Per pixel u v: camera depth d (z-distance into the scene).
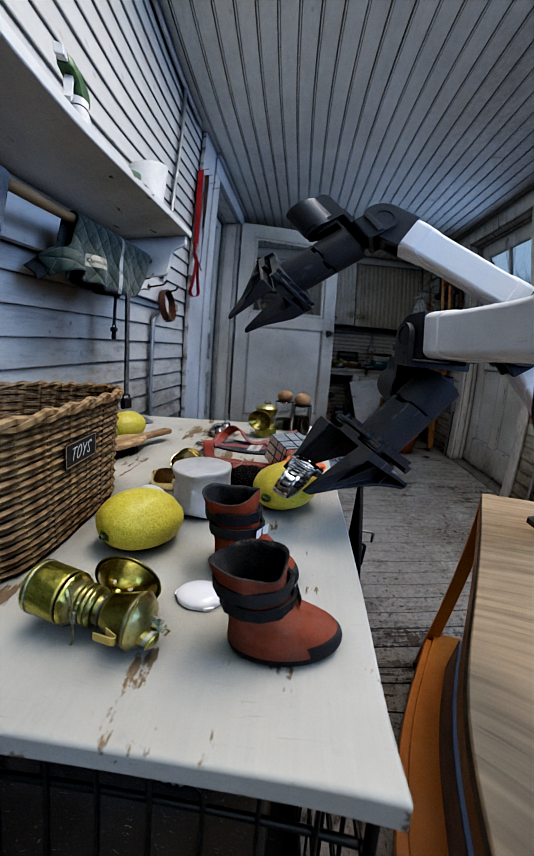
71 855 0.411
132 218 0.793
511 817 0.164
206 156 1.567
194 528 0.423
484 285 0.407
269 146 1.631
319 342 3.126
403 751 0.480
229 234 2.736
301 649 0.207
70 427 0.352
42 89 0.336
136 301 1.191
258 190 2.285
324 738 0.158
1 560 0.267
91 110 0.695
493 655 0.258
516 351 0.229
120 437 0.717
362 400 3.933
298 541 0.404
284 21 0.939
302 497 0.464
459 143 1.370
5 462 0.262
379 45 0.982
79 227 0.589
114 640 0.196
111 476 0.488
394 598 1.096
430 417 0.396
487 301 0.419
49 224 0.638
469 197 1.879
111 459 0.480
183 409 1.840
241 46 1.016
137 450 0.720
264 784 0.141
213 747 0.152
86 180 0.557
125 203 0.690
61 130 0.400
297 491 0.457
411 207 2.235
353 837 0.184
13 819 0.432
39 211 0.596
